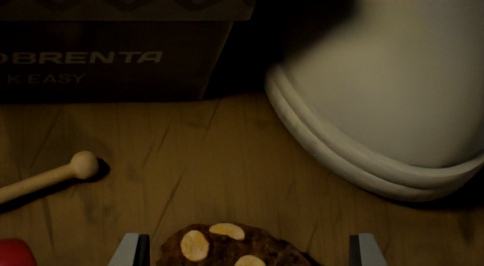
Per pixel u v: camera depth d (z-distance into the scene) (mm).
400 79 525
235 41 593
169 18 491
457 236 577
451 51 526
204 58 537
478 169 552
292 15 546
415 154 537
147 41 516
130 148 563
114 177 556
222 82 584
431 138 533
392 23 525
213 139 572
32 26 494
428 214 579
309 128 556
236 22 597
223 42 525
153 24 503
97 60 528
